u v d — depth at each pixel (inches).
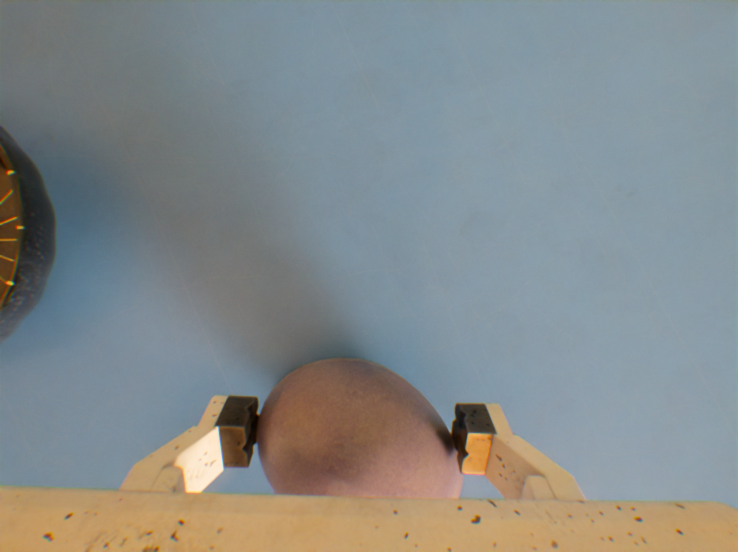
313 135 7.17
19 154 5.64
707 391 7.37
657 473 7.32
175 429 7.01
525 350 7.26
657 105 7.41
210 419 5.14
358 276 7.16
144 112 7.06
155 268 7.03
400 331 7.18
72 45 7.03
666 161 7.40
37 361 6.94
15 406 6.91
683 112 7.43
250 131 7.13
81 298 6.98
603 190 7.35
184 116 7.09
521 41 7.33
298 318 7.11
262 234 7.11
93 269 6.99
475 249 7.25
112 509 3.57
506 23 7.32
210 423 5.07
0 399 6.90
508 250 7.27
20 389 6.92
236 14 7.14
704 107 7.44
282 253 7.12
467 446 5.22
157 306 7.03
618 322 7.33
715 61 7.47
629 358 7.33
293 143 7.15
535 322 7.27
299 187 7.14
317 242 7.14
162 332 7.02
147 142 7.06
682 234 7.40
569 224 7.32
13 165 5.36
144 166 7.05
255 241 7.10
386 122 7.22
